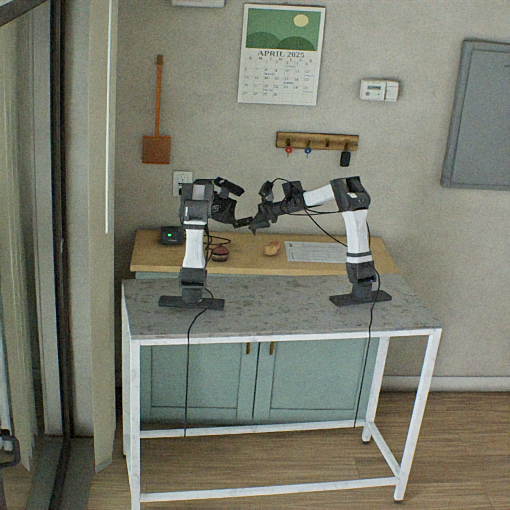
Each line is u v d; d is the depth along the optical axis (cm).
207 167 336.9
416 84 325.3
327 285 302.1
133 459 282.0
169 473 324.5
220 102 324.9
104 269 283.2
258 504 309.8
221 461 333.8
